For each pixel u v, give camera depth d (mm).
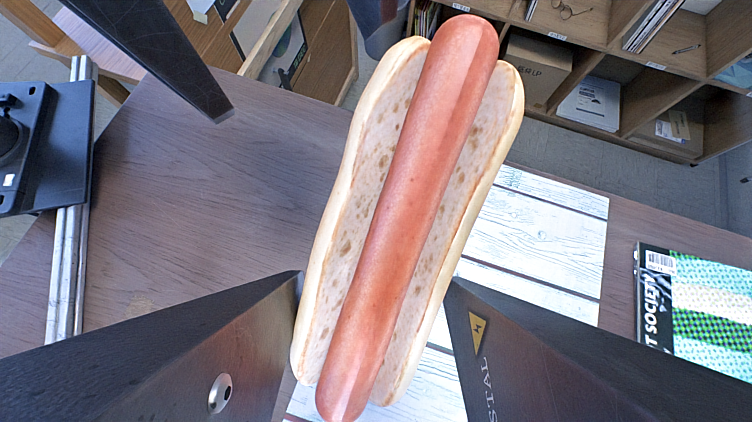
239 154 405
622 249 398
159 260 356
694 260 396
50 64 1296
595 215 409
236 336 53
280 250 369
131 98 421
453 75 70
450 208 90
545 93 1395
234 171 397
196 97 54
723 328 370
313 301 91
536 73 1310
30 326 326
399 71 75
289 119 427
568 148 1516
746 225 1445
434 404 327
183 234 367
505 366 61
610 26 1119
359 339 87
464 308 88
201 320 51
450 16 1516
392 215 82
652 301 375
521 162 1474
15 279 340
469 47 68
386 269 84
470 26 68
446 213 91
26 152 349
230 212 380
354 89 1544
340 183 88
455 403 328
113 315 335
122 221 368
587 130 1479
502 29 1164
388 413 321
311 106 436
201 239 367
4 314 328
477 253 382
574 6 1156
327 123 429
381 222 84
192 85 53
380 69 78
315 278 91
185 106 423
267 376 72
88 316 333
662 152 1456
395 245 83
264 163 403
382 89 76
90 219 366
